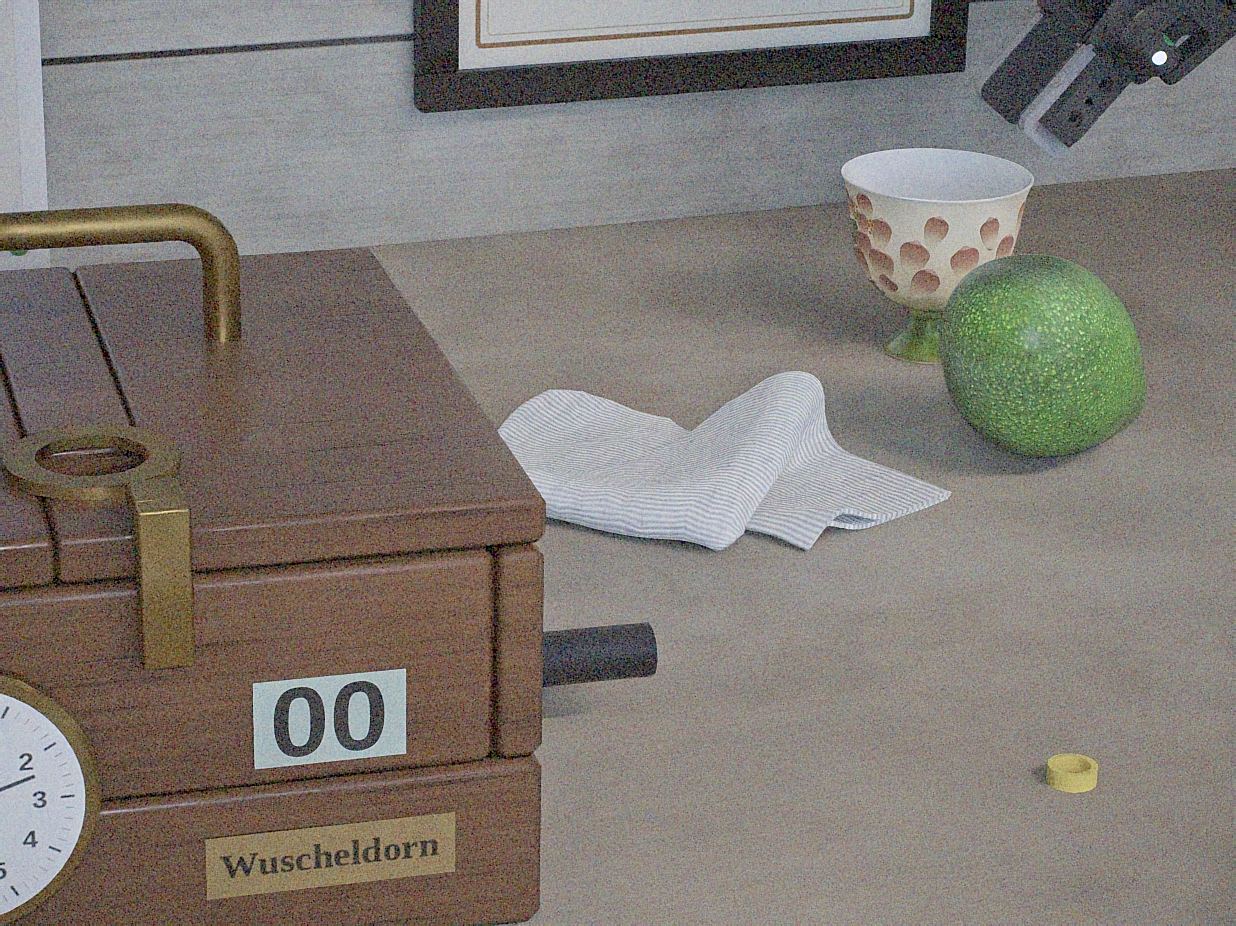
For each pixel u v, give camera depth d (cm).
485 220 131.6
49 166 124.2
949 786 85.7
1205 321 122.8
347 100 127.7
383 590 73.8
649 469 104.2
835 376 116.1
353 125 128.1
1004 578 99.0
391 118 128.6
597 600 96.7
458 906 77.4
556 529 101.9
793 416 105.0
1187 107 141.8
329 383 81.0
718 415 107.2
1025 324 102.6
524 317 121.6
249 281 88.7
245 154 126.9
